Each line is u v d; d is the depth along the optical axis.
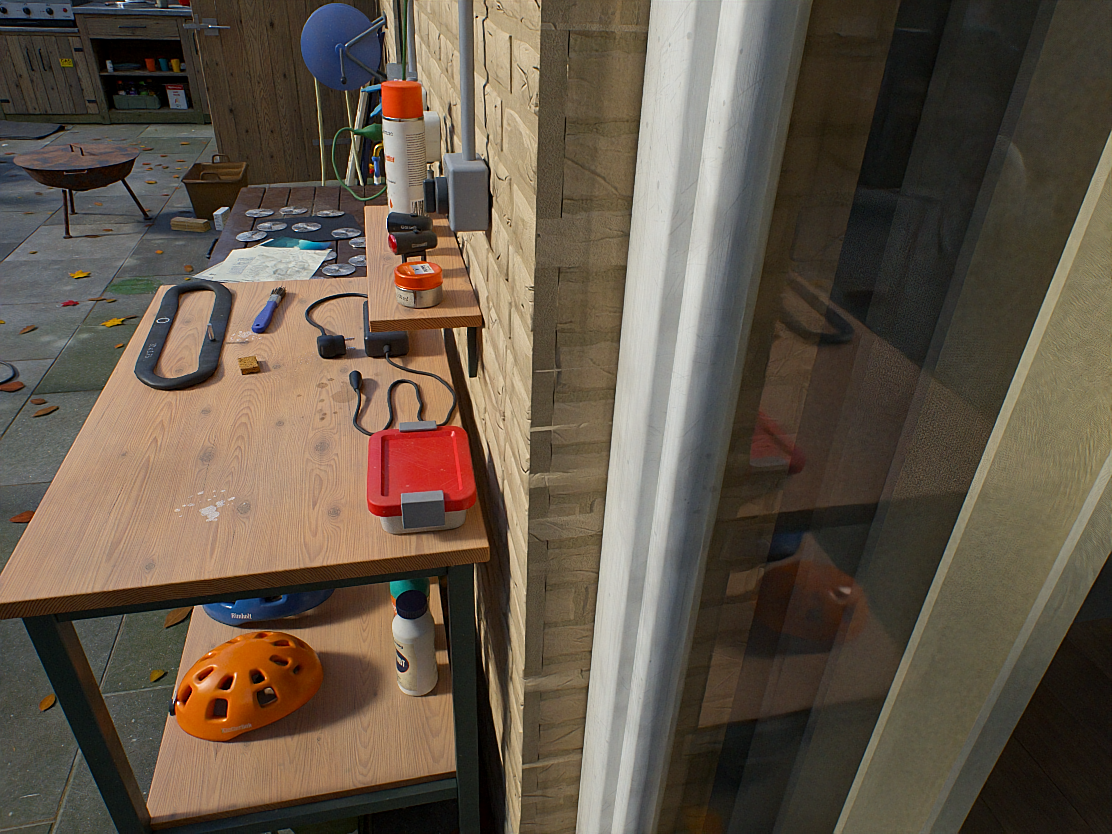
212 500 1.016
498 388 0.949
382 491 0.952
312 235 2.720
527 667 0.945
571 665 0.961
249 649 1.302
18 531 2.227
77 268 3.953
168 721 1.301
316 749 1.267
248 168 5.182
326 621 1.505
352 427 1.181
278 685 1.272
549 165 0.632
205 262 4.093
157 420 1.176
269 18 4.805
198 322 1.476
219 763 1.239
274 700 1.277
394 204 1.267
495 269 0.891
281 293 1.575
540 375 0.734
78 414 2.774
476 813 1.281
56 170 4.120
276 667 1.285
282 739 1.281
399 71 3.000
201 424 1.172
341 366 1.348
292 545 0.948
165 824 1.158
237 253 2.538
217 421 1.181
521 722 1.002
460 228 0.890
